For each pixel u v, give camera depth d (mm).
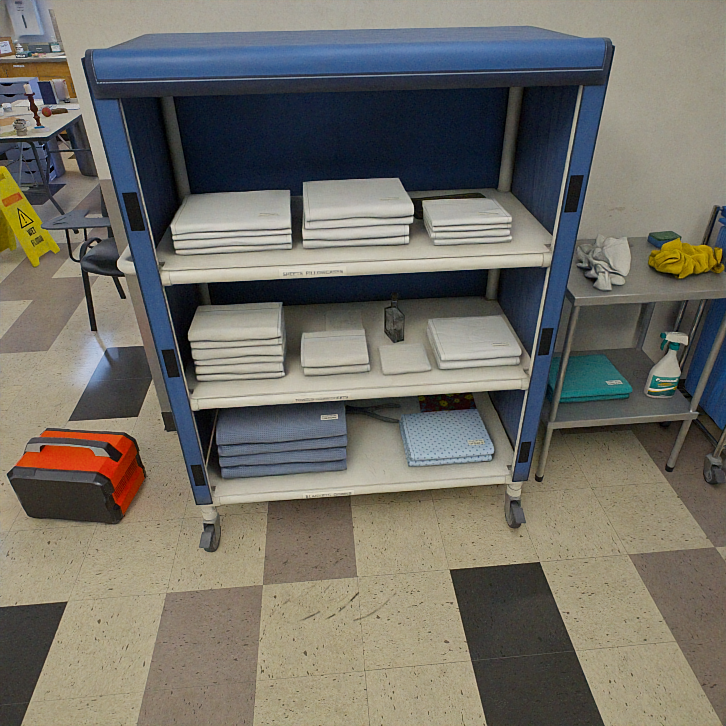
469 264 1476
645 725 1499
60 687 1598
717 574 1870
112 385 2774
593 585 1842
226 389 1672
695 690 1571
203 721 1520
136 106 1467
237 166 1816
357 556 1944
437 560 1927
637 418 2071
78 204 4987
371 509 2114
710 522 2046
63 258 4034
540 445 2388
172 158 1746
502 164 1853
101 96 1178
